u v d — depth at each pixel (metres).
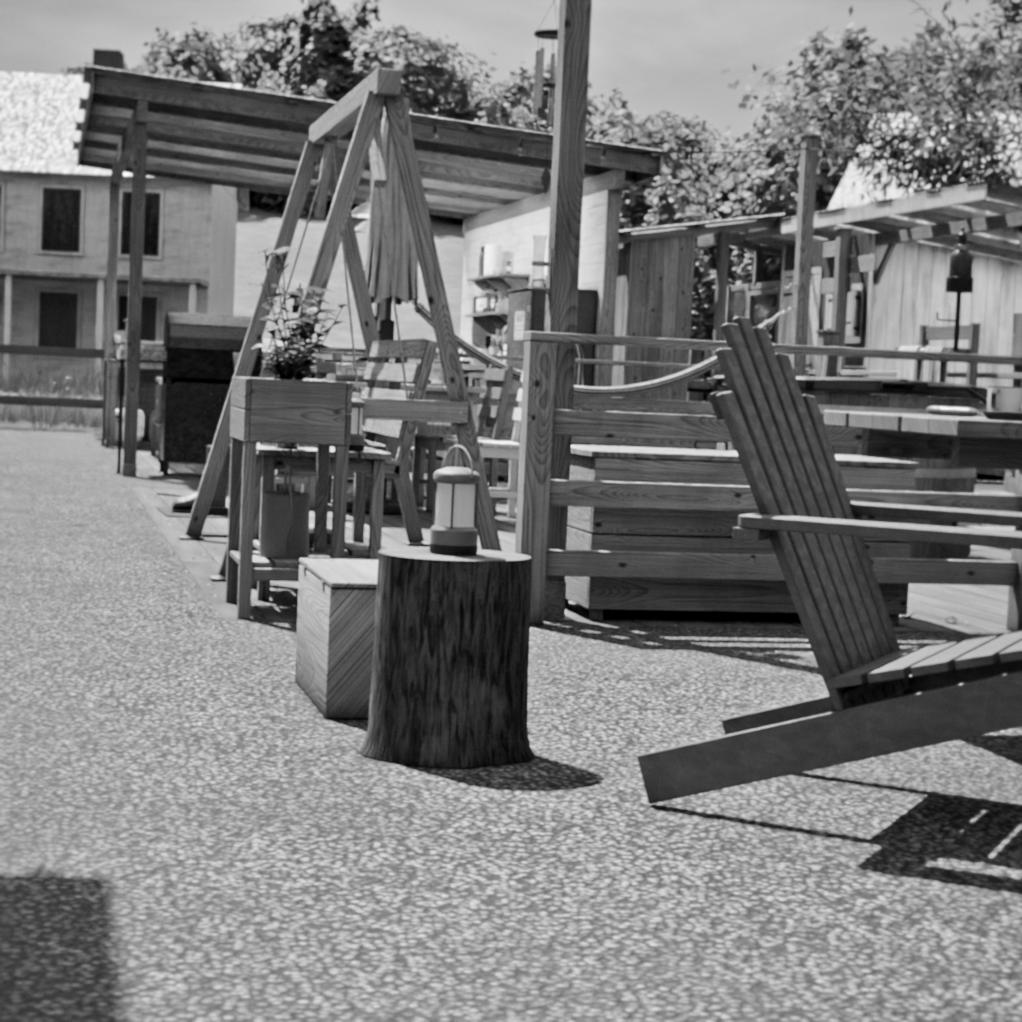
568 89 6.494
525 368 6.445
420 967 2.669
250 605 6.280
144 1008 2.448
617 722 4.676
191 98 13.568
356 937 2.797
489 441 11.213
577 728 4.571
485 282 17.791
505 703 4.100
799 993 2.630
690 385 17.233
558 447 6.574
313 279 7.352
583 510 6.715
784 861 3.366
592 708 4.862
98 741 4.153
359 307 9.127
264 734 4.317
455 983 2.605
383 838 3.400
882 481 6.828
